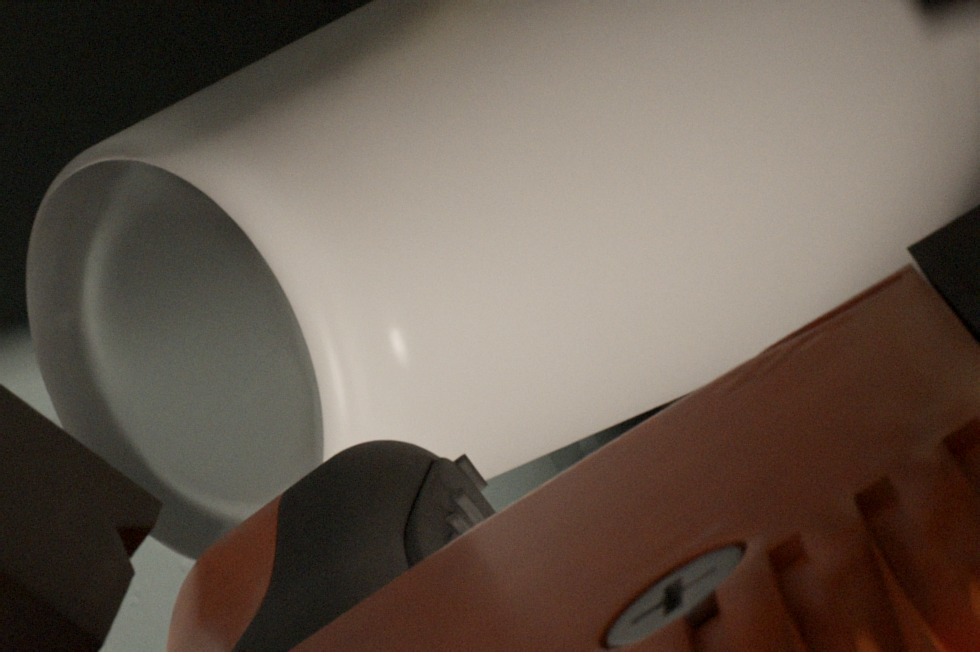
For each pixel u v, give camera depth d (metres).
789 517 0.059
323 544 0.152
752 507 0.063
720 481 0.069
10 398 0.087
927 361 0.065
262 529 0.173
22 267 0.321
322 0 0.386
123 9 0.353
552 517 0.083
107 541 0.082
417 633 0.080
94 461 0.088
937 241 0.078
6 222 0.322
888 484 0.057
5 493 0.080
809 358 0.077
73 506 0.083
